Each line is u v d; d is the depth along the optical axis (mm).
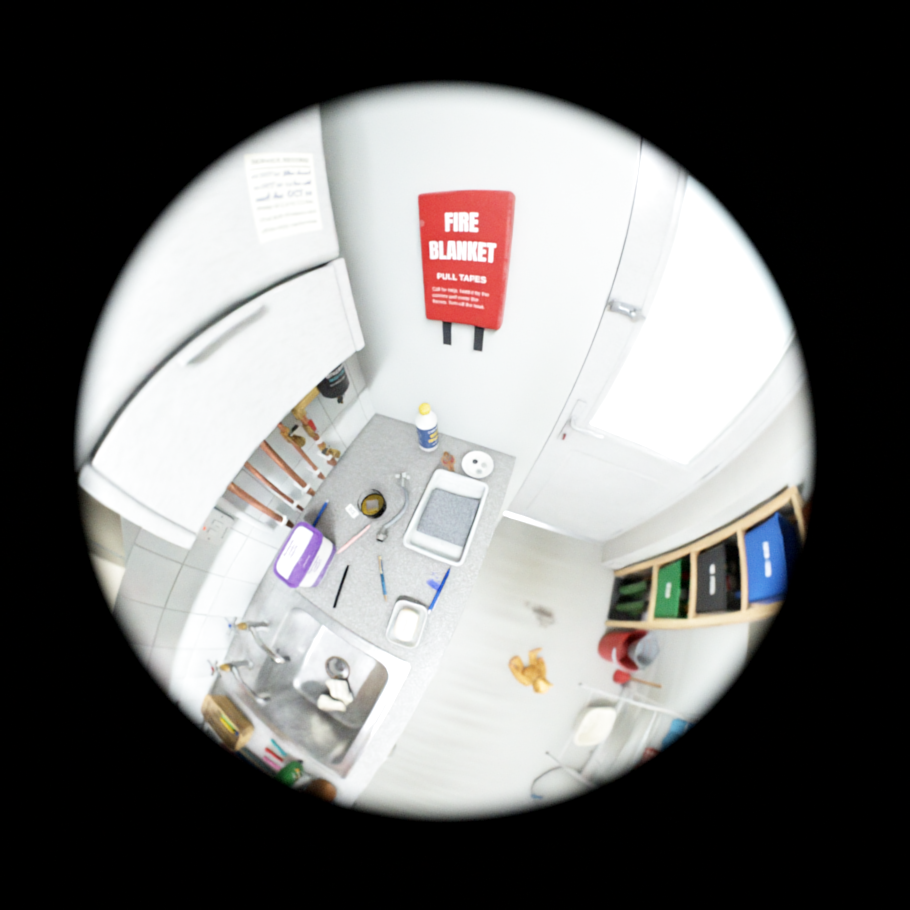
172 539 114
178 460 121
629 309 388
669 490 747
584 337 388
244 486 436
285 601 490
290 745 182
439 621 492
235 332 144
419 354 614
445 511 661
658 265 264
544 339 436
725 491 458
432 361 618
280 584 520
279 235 128
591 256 257
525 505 1409
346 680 504
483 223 263
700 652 373
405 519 668
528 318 415
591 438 781
